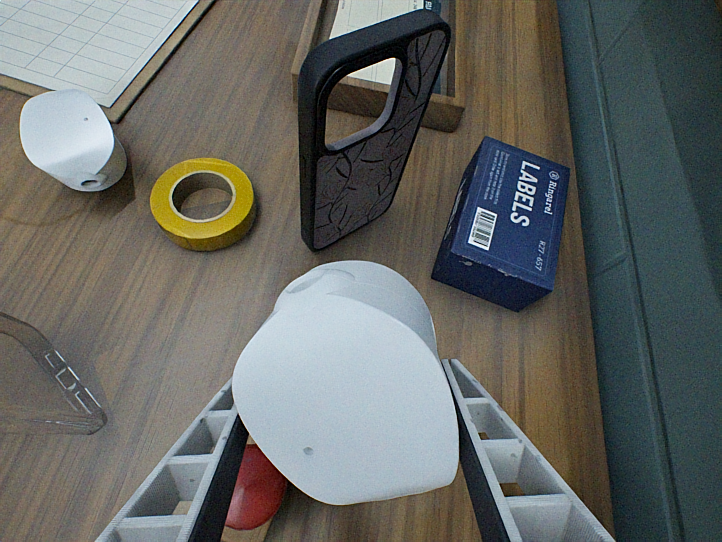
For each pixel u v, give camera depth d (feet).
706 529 0.644
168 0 1.170
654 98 0.975
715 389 0.677
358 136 0.608
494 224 0.825
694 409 0.707
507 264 0.786
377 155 0.698
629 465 0.822
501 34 1.377
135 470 0.669
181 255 0.849
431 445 0.266
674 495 0.711
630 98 1.068
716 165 0.765
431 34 0.520
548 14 1.478
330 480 0.292
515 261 0.792
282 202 0.945
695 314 0.744
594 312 1.032
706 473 0.663
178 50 1.112
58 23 1.064
